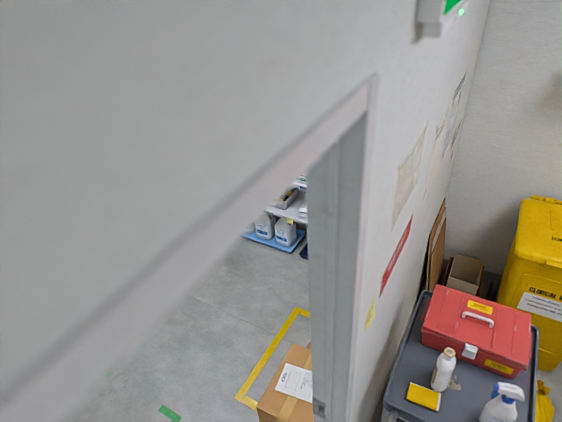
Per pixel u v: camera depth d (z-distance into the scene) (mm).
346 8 453
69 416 2294
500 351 1380
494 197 2504
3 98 167
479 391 1392
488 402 1247
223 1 270
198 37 258
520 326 1459
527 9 1902
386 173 863
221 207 325
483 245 2734
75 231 214
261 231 3474
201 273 317
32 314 204
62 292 216
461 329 1465
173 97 252
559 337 2112
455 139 2217
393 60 683
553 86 2019
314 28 397
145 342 2688
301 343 2596
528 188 2364
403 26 684
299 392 1786
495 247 2694
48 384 214
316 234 811
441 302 1576
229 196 338
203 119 283
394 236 1181
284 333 2669
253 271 3190
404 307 2073
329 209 739
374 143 711
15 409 200
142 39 220
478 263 2721
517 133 2228
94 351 237
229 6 277
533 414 1289
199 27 257
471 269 2778
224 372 2460
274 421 1737
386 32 608
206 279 3151
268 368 2462
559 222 2055
